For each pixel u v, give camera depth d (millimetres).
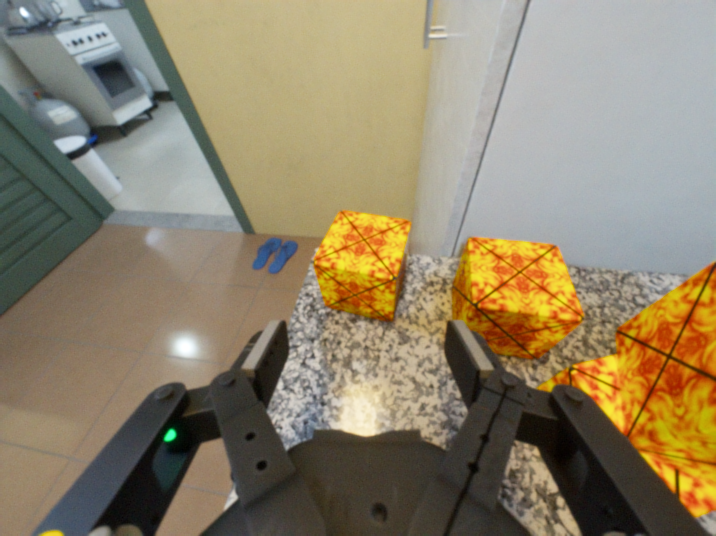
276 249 1483
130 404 1040
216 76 1001
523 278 176
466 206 294
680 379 101
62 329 1280
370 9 796
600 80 187
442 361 208
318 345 222
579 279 249
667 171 226
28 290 1456
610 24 165
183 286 1411
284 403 195
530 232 297
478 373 98
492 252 193
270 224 1573
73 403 1053
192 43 929
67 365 1159
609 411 125
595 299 235
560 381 148
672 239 276
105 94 2445
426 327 227
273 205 1455
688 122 197
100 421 1006
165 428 78
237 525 55
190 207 1867
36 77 2359
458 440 66
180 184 2073
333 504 59
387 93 962
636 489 59
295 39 879
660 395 107
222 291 1375
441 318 232
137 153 2476
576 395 83
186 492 855
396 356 213
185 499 844
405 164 1161
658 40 167
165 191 2021
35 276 1470
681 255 290
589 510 68
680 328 109
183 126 2827
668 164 222
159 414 80
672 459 107
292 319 240
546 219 281
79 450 946
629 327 140
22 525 818
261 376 103
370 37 847
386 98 975
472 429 69
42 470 911
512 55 189
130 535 59
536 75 191
